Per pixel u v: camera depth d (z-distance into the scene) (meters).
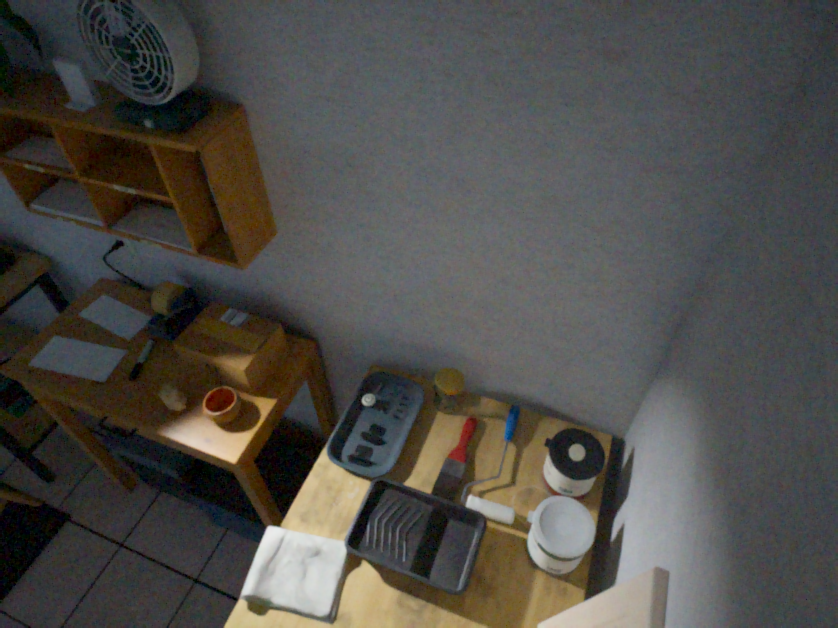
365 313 1.365
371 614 1.038
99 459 1.807
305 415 1.913
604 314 1.075
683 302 0.985
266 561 1.096
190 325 1.389
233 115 1.021
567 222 0.958
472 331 1.260
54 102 1.073
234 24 0.927
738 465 0.546
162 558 1.836
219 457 1.254
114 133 0.994
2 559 1.839
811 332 0.461
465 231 1.059
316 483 1.225
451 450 1.273
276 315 1.525
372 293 1.299
